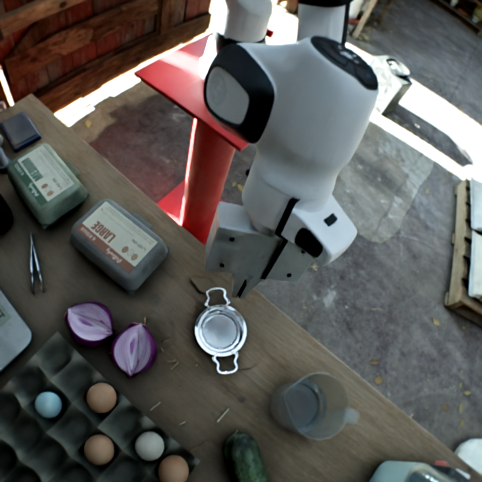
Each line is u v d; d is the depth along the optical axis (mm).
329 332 1508
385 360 1502
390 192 1977
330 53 244
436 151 2286
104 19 1448
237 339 570
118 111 1811
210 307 573
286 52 274
